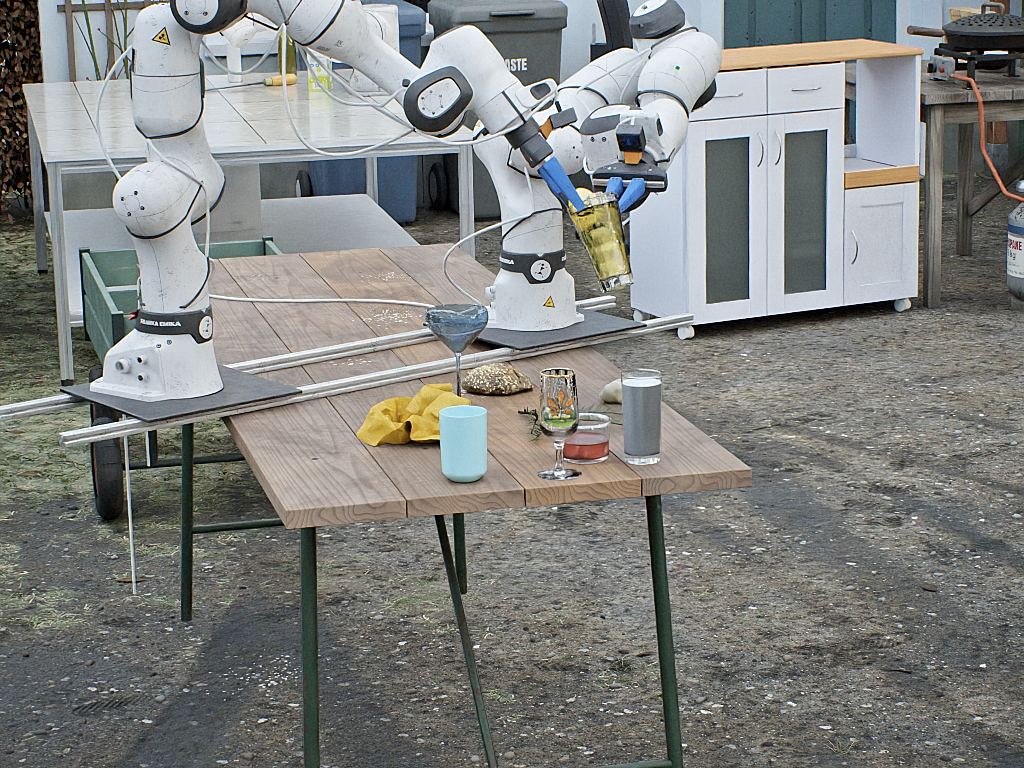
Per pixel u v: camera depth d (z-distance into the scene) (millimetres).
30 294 9172
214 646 5414
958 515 6231
